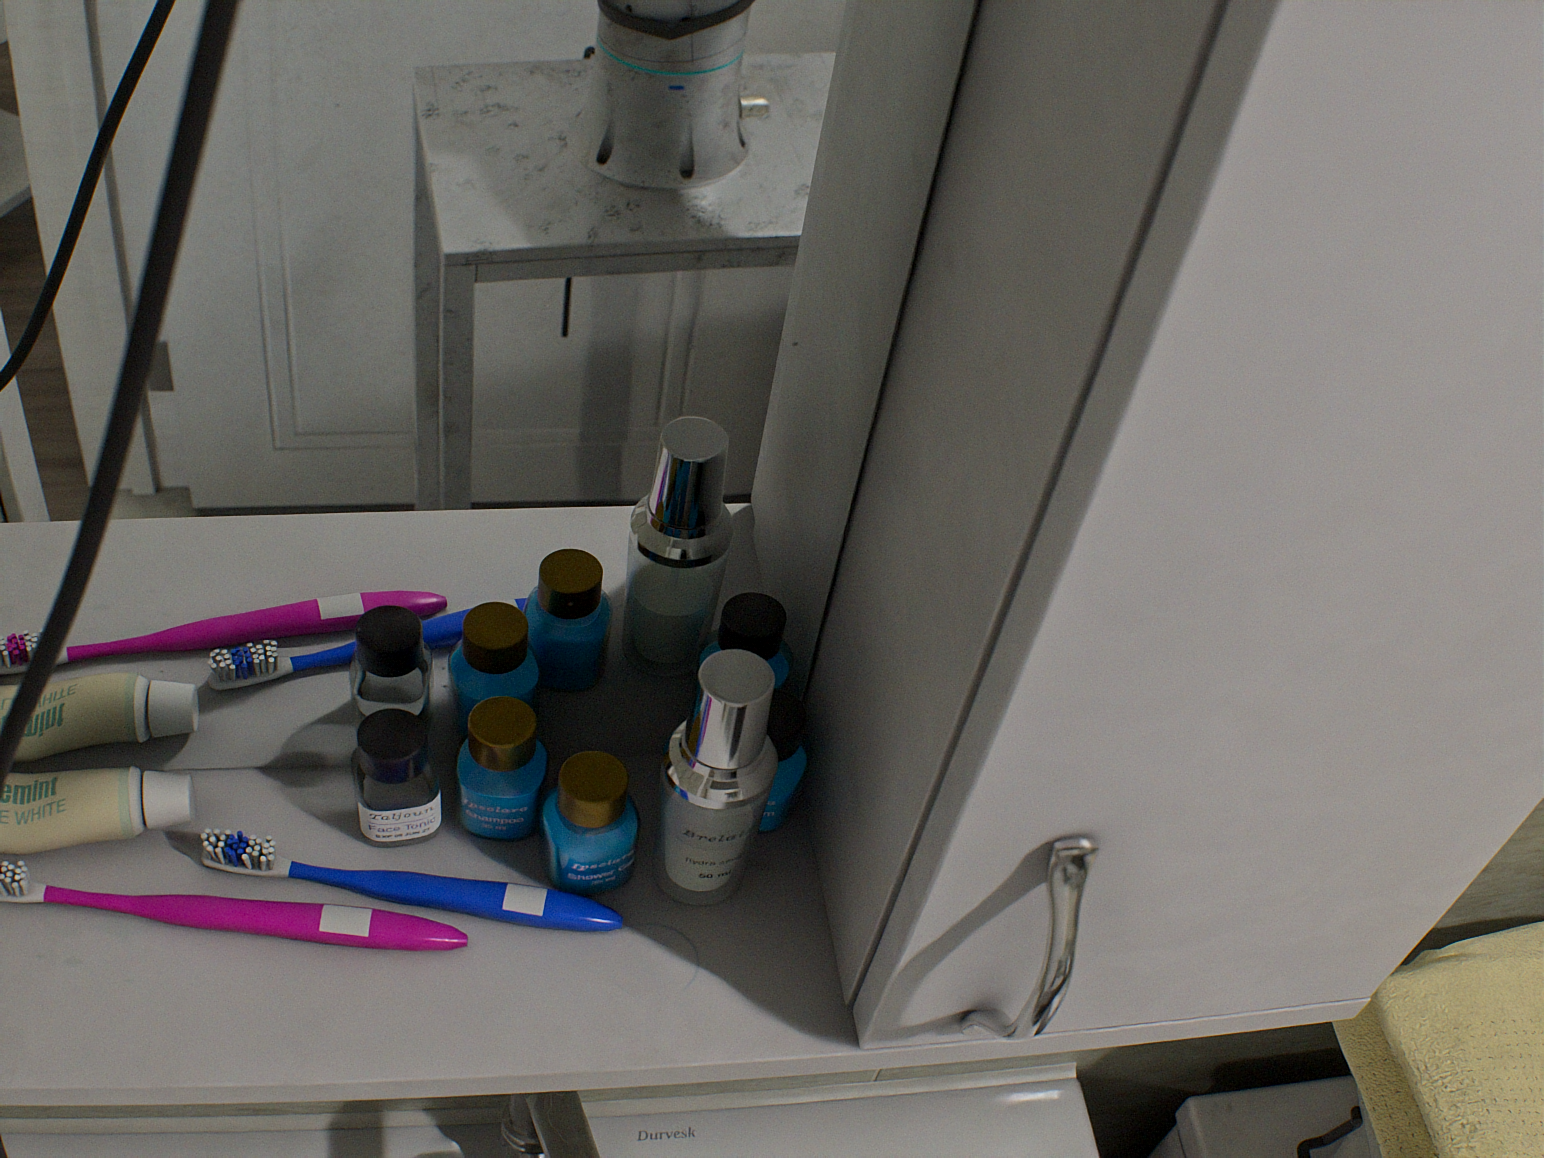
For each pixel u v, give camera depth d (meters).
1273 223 0.356
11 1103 0.613
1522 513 0.447
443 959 0.663
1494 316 0.386
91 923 0.651
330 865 0.683
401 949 0.660
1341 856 0.586
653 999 0.663
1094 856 0.546
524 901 0.671
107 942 0.647
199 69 0.286
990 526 0.485
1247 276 0.367
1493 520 0.447
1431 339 0.390
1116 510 0.423
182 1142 0.996
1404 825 0.576
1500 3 0.316
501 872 0.691
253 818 0.692
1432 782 0.555
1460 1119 0.842
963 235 0.498
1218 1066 1.145
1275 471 0.420
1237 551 0.443
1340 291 0.374
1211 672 0.484
